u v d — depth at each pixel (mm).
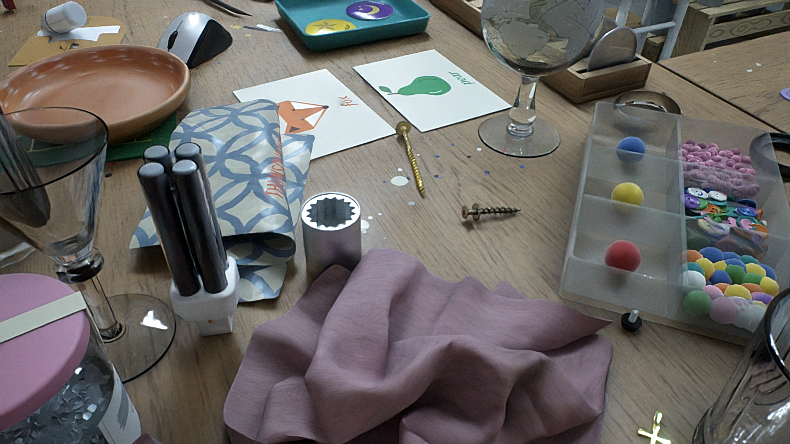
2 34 639
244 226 361
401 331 330
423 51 619
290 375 306
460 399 283
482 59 610
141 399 296
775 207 426
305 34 599
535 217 413
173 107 477
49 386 192
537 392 280
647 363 319
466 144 484
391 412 258
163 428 284
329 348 277
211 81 562
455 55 617
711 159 445
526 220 410
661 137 498
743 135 503
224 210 376
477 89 556
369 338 297
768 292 339
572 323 315
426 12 652
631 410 296
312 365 265
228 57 604
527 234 399
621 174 455
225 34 624
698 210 396
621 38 534
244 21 678
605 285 363
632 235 400
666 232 403
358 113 517
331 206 359
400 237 394
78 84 530
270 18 686
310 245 345
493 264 376
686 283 345
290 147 468
